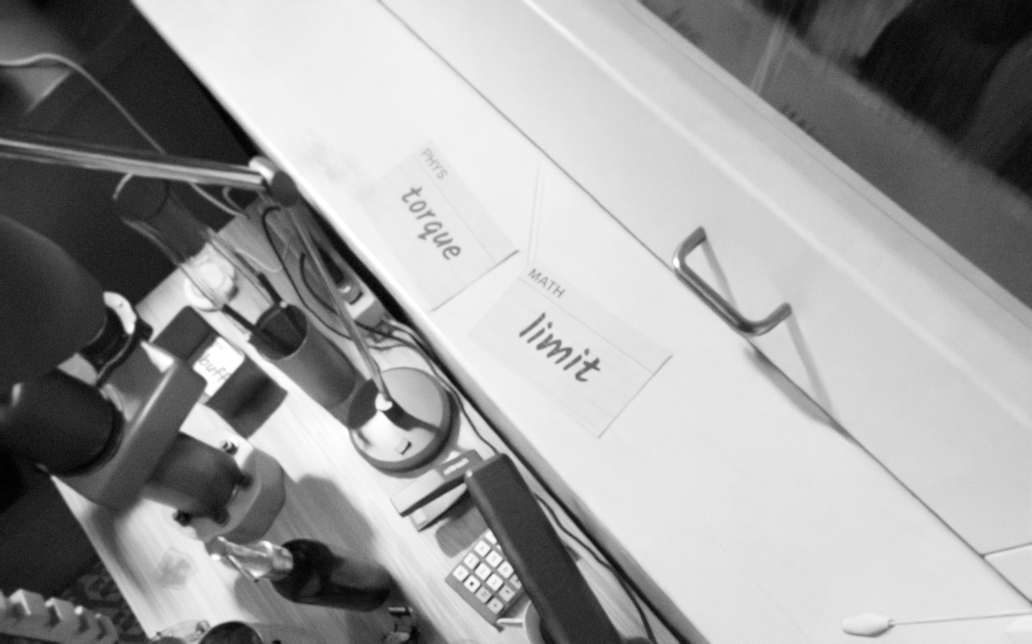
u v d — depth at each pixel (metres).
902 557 0.234
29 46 0.553
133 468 0.424
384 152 0.310
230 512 0.543
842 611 0.235
